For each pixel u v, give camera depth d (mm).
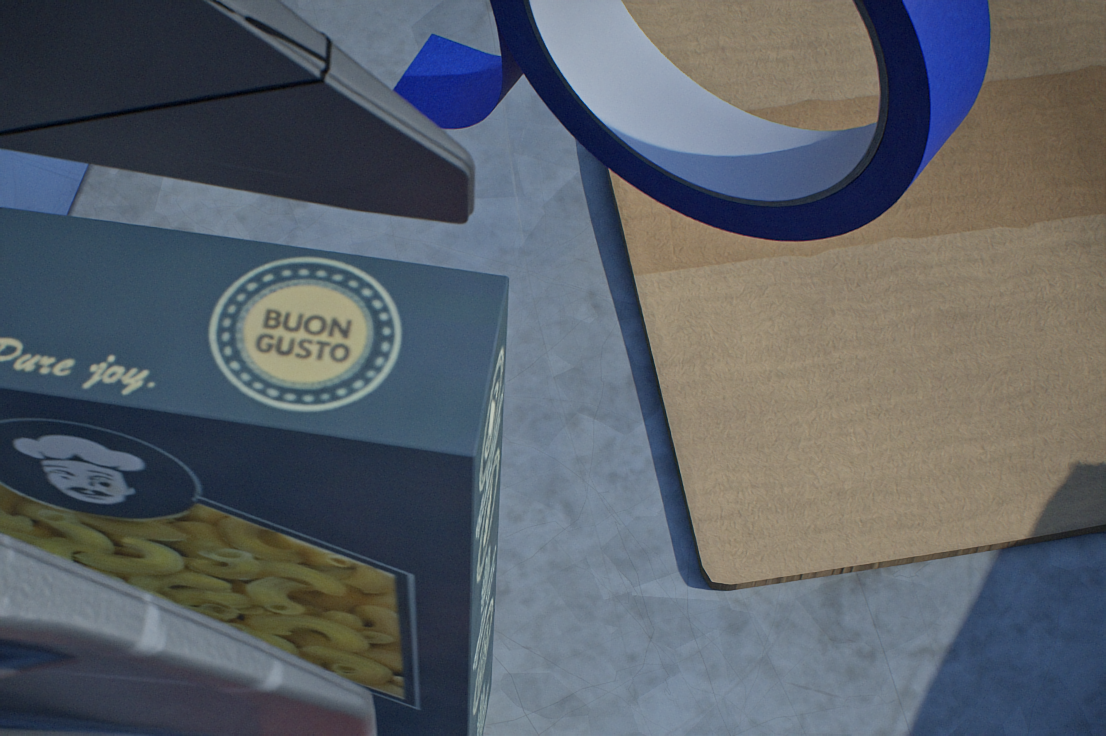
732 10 638
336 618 448
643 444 590
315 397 380
